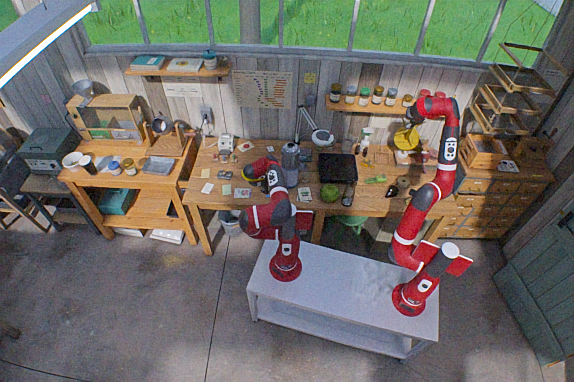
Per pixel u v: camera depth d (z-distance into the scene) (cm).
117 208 256.2
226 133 252.8
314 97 221.0
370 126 242.1
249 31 494.0
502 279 246.7
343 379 208.3
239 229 276.1
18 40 61.1
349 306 181.9
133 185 219.2
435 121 235.9
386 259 271.2
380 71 207.2
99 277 251.0
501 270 247.1
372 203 212.4
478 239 284.9
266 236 173.7
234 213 287.9
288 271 188.2
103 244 271.8
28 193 235.4
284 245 169.8
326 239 282.9
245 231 145.7
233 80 216.3
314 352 220.0
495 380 205.4
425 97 140.9
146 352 214.9
